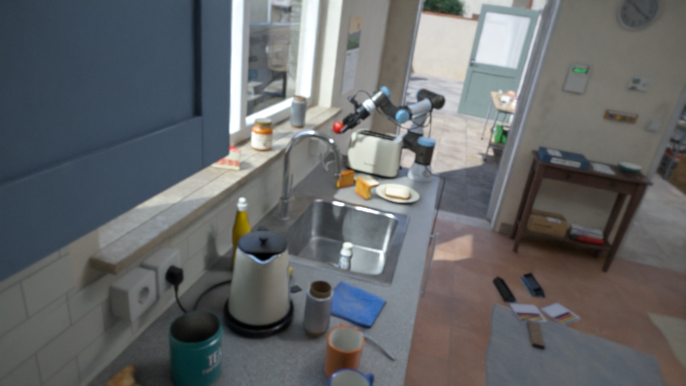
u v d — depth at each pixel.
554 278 3.254
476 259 3.368
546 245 3.747
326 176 2.089
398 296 1.275
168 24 0.434
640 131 3.302
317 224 1.859
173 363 0.870
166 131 0.455
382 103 2.095
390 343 1.089
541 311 2.846
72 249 0.784
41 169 0.325
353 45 2.477
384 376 0.988
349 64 2.482
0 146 0.294
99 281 0.858
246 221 1.242
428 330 2.530
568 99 3.347
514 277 3.195
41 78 0.313
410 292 1.301
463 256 3.385
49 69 0.317
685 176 5.645
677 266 3.697
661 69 3.125
